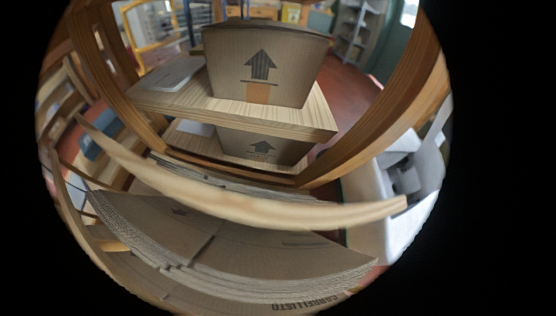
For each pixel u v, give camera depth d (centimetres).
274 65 19.1
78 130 66.1
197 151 49.3
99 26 18.3
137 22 231.0
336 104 96.1
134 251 5.7
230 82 23.5
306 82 20.1
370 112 14.2
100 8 14.2
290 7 161.0
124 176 38.0
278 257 10.3
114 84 24.1
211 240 14.1
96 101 103.2
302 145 31.6
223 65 20.9
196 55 53.1
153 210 15.3
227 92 25.6
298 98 23.1
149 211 14.1
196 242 11.0
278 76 20.5
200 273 5.9
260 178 43.4
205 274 5.9
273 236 18.7
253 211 6.7
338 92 111.5
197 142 52.6
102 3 11.1
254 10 178.1
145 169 8.2
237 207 6.9
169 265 6.3
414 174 18.6
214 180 17.8
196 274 5.8
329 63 181.4
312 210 6.5
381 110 11.8
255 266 8.0
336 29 198.1
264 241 15.8
